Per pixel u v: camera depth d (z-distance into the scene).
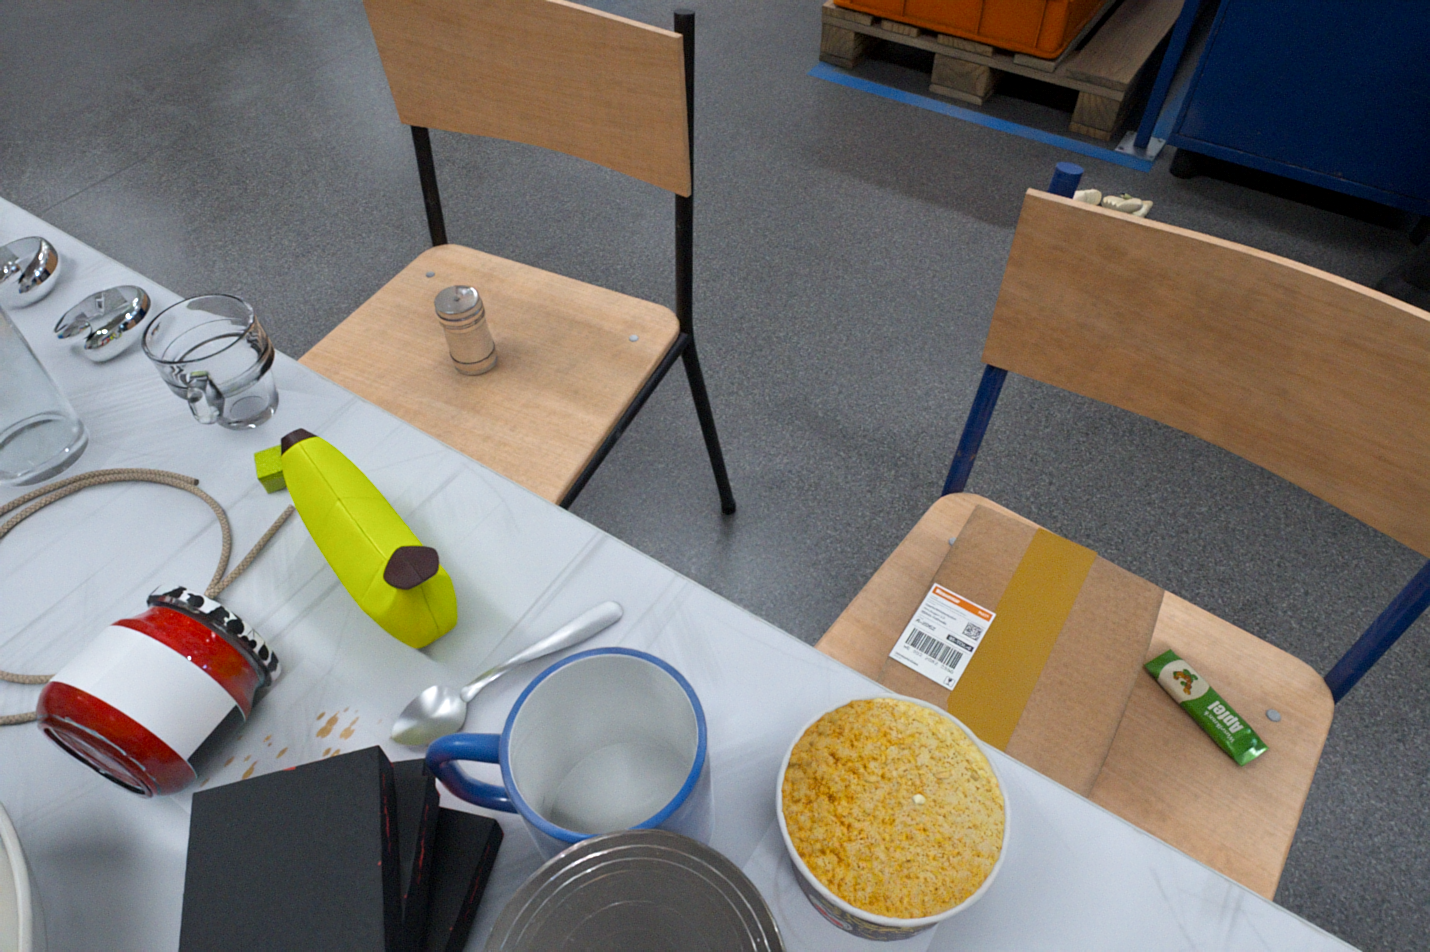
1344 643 1.306
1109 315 0.712
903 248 1.919
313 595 0.517
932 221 1.978
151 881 0.419
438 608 0.439
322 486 0.495
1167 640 0.806
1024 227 0.695
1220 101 1.887
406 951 0.327
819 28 2.577
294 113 2.336
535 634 0.497
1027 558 0.709
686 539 1.449
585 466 0.962
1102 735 0.616
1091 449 1.551
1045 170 2.094
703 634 0.495
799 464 1.544
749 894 0.309
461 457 0.581
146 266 1.937
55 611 0.514
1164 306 0.684
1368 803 1.161
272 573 0.527
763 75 2.410
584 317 1.102
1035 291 0.730
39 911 0.335
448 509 0.554
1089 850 0.418
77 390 0.628
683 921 0.304
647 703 0.411
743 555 1.427
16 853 0.334
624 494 1.510
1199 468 1.519
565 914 0.307
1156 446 1.552
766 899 0.408
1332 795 1.168
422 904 0.346
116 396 0.623
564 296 1.129
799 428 1.597
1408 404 0.615
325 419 0.605
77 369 0.642
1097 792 0.721
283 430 0.600
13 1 2.813
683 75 0.880
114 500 0.564
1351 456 0.665
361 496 0.501
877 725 0.392
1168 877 0.410
